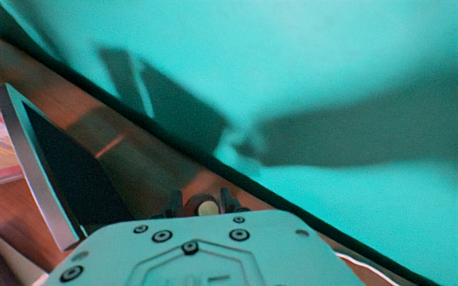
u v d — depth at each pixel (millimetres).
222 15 94
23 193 170
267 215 77
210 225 70
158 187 217
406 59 68
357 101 96
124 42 151
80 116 225
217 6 91
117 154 219
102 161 210
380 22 63
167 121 245
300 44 88
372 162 126
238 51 109
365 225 214
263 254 52
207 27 104
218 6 90
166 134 288
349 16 67
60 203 72
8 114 79
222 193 140
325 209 232
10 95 83
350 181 158
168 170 229
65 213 71
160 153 236
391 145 106
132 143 231
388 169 123
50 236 162
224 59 119
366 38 70
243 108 151
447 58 60
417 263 233
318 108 114
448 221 131
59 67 288
